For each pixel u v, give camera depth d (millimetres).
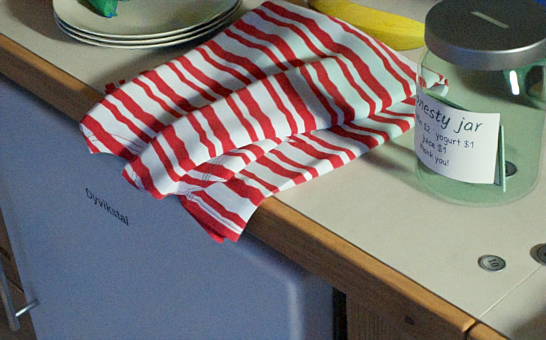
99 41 983
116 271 1055
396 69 885
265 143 826
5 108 1078
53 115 1014
